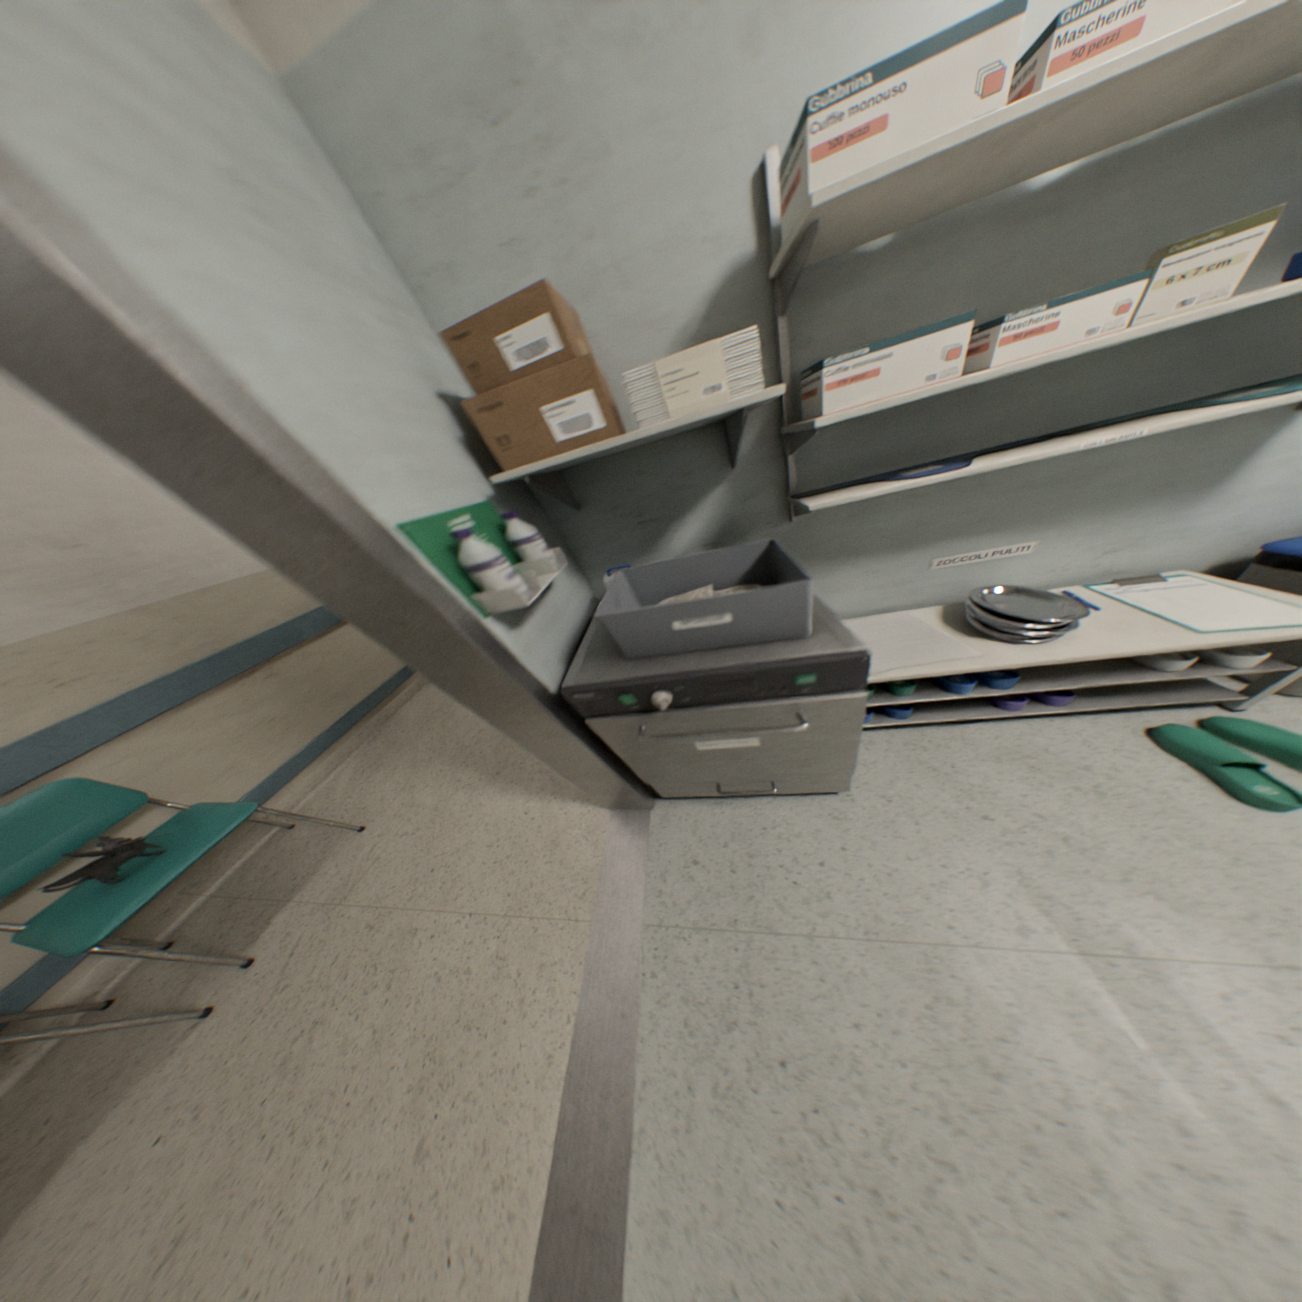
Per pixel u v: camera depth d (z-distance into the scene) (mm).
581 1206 542
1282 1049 509
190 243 338
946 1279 435
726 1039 655
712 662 627
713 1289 465
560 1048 701
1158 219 546
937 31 448
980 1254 442
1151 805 799
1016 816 848
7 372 305
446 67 488
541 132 522
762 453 835
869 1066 587
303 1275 552
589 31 462
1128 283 490
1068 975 617
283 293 416
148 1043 902
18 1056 920
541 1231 532
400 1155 633
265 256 407
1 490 1127
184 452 348
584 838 1094
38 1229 667
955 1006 619
